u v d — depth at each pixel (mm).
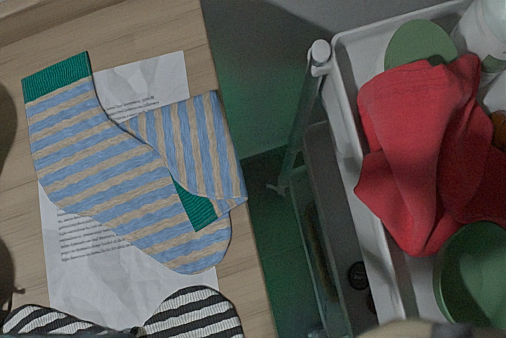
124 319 445
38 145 474
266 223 1345
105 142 471
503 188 525
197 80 490
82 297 448
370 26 559
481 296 521
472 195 494
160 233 458
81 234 460
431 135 452
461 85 440
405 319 157
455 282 526
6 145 476
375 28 564
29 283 450
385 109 479
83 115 480
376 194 488
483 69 523
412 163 462
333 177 890
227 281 453
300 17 711
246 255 457
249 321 446
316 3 687
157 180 465
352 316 843
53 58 494
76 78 487
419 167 464
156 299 449
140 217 458
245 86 887
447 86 428
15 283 450
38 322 435
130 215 459
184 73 491
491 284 518
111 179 466
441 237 527
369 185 483
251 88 905
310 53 564
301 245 1335
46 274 452
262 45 757
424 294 529
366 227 587
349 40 574
